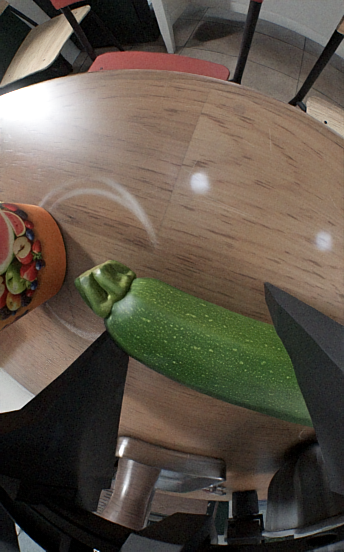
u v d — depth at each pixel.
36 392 0.161
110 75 0.060
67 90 0.064
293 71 0.445
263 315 0.082
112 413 0.058
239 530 0.098
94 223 0.085
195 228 0.077
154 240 0.082
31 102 0.068
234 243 0.076
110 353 0.068
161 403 0.114
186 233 0.079
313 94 0.470
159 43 0.510
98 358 0.061
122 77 0.060
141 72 0.058
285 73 0.464
